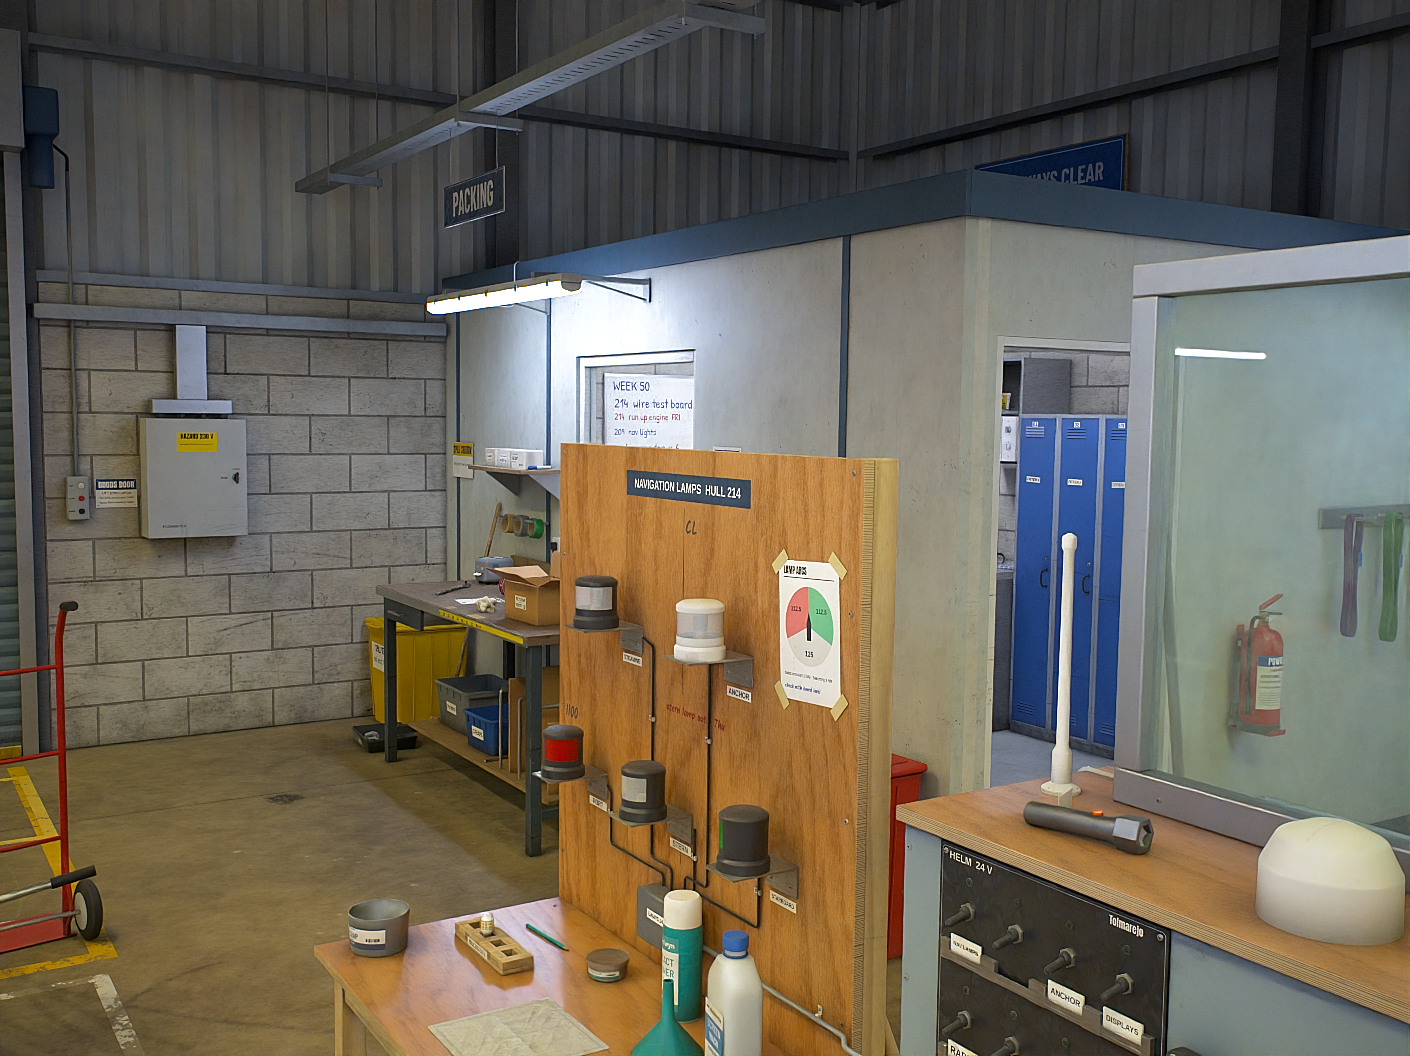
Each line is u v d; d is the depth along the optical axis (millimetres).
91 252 7128
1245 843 1491
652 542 2391
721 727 2221
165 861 5350
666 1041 2045
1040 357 8042
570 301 6594
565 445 2668
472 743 6398
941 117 8996
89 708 7111
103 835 5667
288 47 7558
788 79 9377
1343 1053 1151
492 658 7560
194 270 7399
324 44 7688
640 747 2454
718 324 5486
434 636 7566
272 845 5558
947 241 4334
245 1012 4024
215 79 7387
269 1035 3878
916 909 1610
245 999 4112
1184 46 7335
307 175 7676
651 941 2352
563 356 6680
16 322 6683
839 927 1970
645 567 2415
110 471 7072
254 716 7568
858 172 9709
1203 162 7273
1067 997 1404
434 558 8056
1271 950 1194
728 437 5453
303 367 7558
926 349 4436
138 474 7146
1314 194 6707
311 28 7643
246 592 7490
